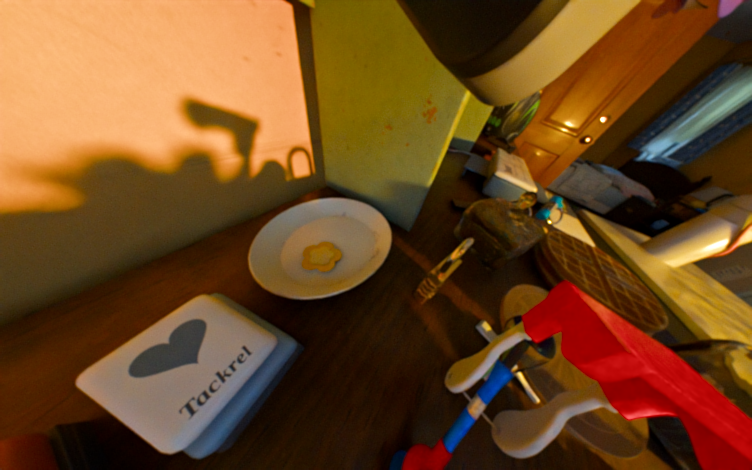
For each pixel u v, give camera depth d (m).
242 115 0.164
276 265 0.155
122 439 0.083
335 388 0.116
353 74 0.159
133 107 0.114
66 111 0.097
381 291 0.175
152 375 0.069
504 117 0.796
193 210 0.168
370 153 0.201
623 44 0.975
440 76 0.132
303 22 0.169
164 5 0.106
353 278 0.164
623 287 0.240
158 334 0.077
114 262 0.140
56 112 0.095
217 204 0.183
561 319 0.058
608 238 0.495
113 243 0.135
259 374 0.091
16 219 0.100
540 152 1.415
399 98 0.154
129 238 0.141
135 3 0.098
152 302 0.120
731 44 2.501
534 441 0.071
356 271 0.177
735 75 2.212
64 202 0.110
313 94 0.214
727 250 0.406
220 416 0.078
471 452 0.113
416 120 0.158
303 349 0.124
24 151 0.093
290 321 0.135
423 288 0.160
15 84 0.084
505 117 0.794
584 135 1.249
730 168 1.872
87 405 0.087
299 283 0.151
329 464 0.095
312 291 0.142
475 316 0.185
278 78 0.174
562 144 1.327
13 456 0.061
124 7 0.097
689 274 0.465
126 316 0.112
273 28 0.153
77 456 0.072
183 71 0.124
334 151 0.224
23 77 0.085
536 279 0.258
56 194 0.106
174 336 0.078
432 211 0.310
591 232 0.549
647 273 0.394
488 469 0.110
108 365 0.067
